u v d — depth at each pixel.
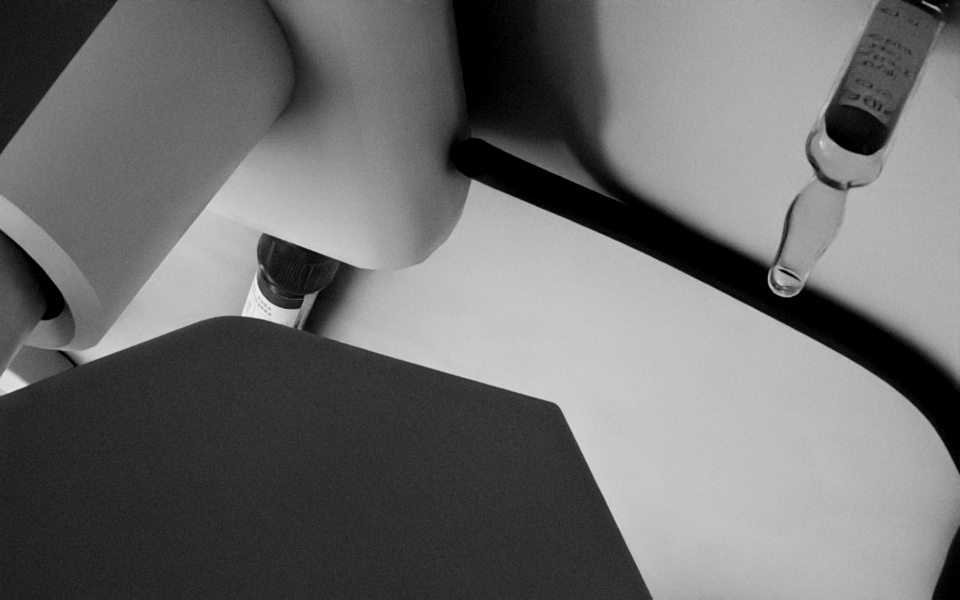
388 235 0.282
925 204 0.267
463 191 0.289
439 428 0.074
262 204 0.288
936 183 0.262
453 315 0.362
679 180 0.291
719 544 0.388
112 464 0.054
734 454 0.354
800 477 0.349
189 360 0.062
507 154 0.286
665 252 0.299
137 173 0.230
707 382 0.337
